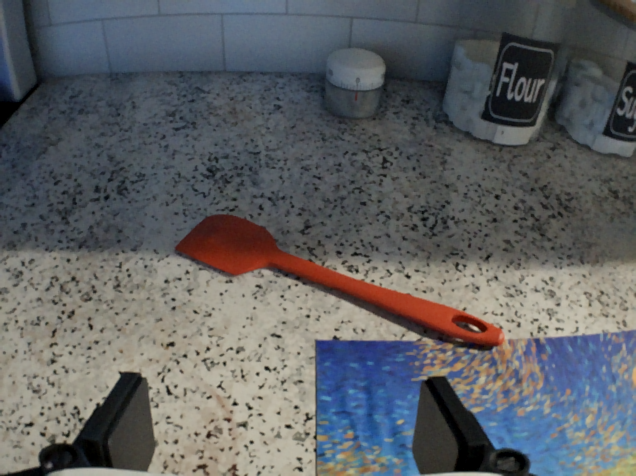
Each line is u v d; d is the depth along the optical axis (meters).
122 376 0.132
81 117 0.482
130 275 0.321
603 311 0.312
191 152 0.435
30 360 0.263
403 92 0.546
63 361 0.266
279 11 0.514
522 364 0.279
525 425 0.247
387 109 0.512
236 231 0.351
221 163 0.423
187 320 0.297
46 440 0.225
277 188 0.400
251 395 0.261
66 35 0.521
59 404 0.244
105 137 0.452
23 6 0.484
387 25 0.524
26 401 0.241
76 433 0.232
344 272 0.333
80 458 0.095
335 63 0.460
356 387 0.266
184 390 0.260
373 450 0.238
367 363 0.279
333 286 0.317
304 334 0.293
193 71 0.565
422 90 0.554
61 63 0.547
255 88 0.536
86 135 0.454
